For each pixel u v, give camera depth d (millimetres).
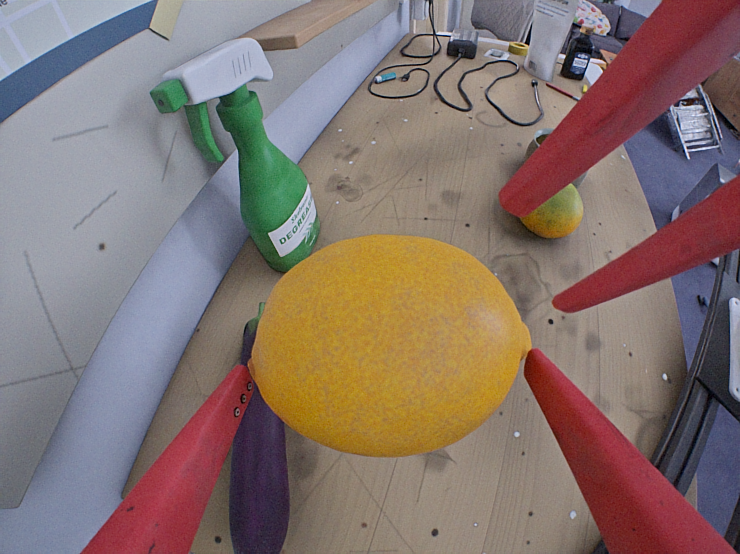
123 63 124
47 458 129
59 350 123
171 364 259
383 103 512
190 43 164
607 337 258
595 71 936
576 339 260
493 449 215
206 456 67
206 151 175
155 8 126
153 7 125
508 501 190
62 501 135
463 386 69
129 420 207
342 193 381
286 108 359
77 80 103
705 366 193
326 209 367
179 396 246
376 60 621
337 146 440
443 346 69
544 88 557
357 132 459
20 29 68
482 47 706
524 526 177
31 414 105
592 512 51
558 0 446
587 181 384
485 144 431
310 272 84
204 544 173
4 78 70
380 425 68
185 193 208
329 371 68
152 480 51
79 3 86
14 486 89
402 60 641
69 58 94
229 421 82
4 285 91
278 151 237
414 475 208
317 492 203
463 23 2491
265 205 241
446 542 176
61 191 113
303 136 422
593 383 235
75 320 133
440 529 183
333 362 68
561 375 80
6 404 91
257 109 193
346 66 487
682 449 164
